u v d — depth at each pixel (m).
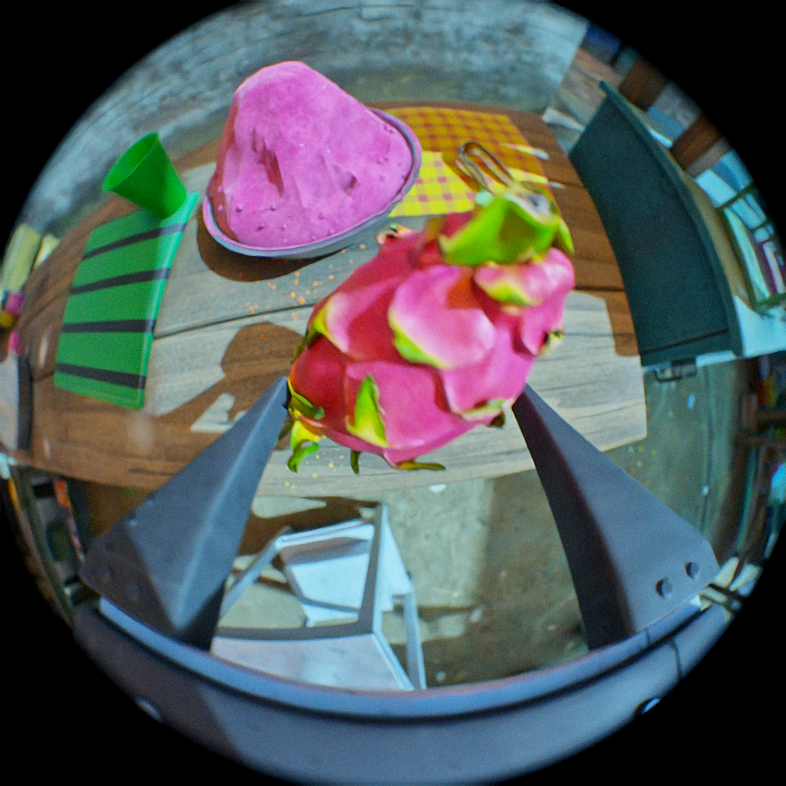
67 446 0.229
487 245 0.058
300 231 0.192
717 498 0.952
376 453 0.102
